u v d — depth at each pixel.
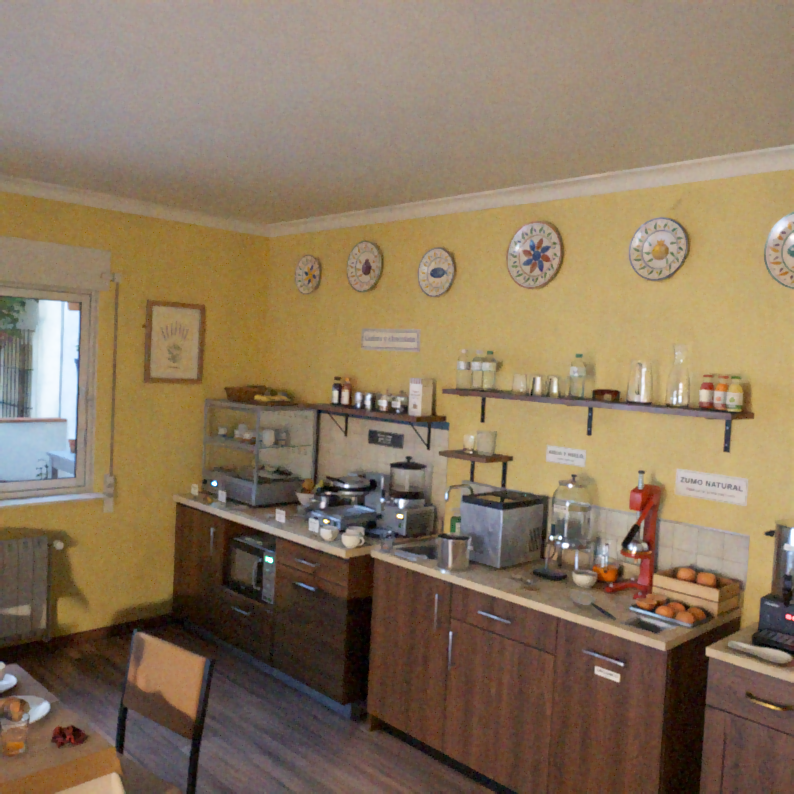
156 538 5.043
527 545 3.637
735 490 3.150
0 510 4.371
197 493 4.888
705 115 2.659
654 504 3.283
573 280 3.704
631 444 3.485
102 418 4.741
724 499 3.182
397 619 3.651
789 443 3.007
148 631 5.005
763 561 3.074
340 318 4.931
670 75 2.316
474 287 4.143
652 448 3.412
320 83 2.536
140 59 2.404
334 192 4.224
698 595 3.015
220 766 3.428
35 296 4.458
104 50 2.345
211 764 3.441
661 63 2.230
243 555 4.684
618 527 3.519
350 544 3.831
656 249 3.390
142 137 3.304
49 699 2.337
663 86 2.409
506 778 3.190
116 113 2.979
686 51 2.138
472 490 3.969
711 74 2.293
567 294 3.728
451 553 3.448
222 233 5.226
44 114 3.040
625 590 3.282
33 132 3.312
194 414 5.172
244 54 2.320
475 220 4.140
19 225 4.338
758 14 1.898
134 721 3.799
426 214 4.385
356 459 4.808
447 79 2.442
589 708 2.914
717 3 1.852
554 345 3.779
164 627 5.090
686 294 3.305
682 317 3.317
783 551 2.765
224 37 2.201
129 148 3.500
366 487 4.314
